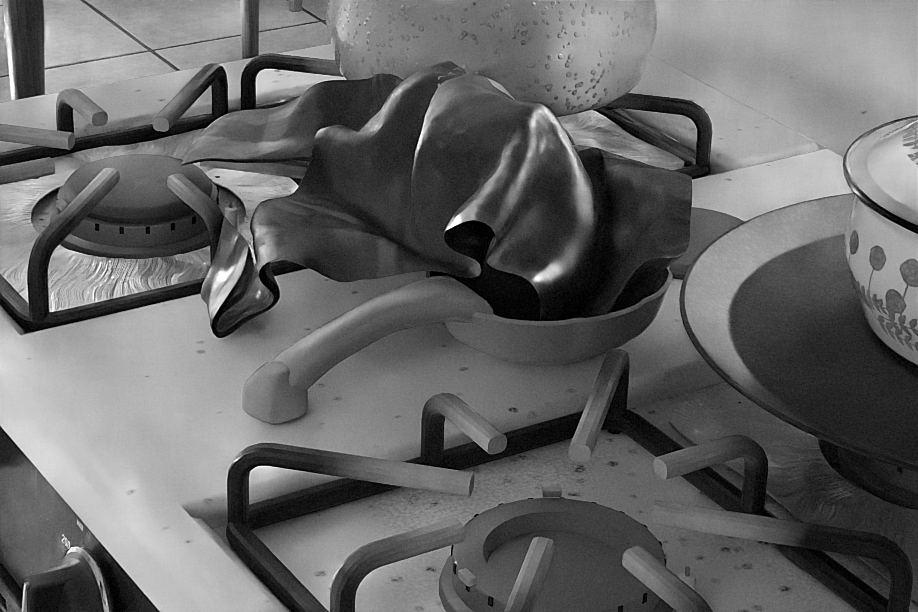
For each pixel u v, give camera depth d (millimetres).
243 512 917
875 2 1345
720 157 1278
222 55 3983
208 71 1271
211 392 1012
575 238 1053
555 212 1053
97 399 1004
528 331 1008
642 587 873
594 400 945
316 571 908
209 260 1151
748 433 1011
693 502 964
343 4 1233
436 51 1194
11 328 1061
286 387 979
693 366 1051
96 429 979
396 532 936
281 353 994
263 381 980
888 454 899
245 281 1059
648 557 839
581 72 1206
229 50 4007
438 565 915
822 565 904
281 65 1295
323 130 1118
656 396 1041
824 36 1382
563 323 1007
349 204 1099
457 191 1068
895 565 855
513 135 1036
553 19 1190
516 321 1007
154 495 933
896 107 1322
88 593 991
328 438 979
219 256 1078
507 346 1016
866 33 1354
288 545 925
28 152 1253
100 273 1132
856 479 982
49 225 1084
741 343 987
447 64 1124
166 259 1147
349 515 946
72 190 1173
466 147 1055
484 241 1051
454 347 1058
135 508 927
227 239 1072
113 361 1036
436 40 1193
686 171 1256
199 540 903
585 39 1201
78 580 994
